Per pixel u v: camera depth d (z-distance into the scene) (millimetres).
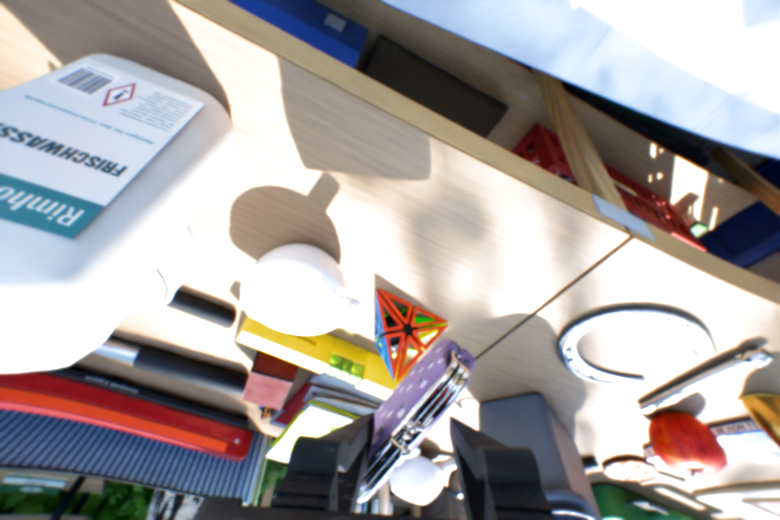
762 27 372
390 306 416
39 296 157
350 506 184
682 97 408
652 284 374
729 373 429
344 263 394
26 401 534
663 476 646
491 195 325
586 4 362
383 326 401
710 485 642
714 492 644
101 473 559
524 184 315
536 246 356
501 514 139
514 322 430
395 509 2609
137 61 280
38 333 161
